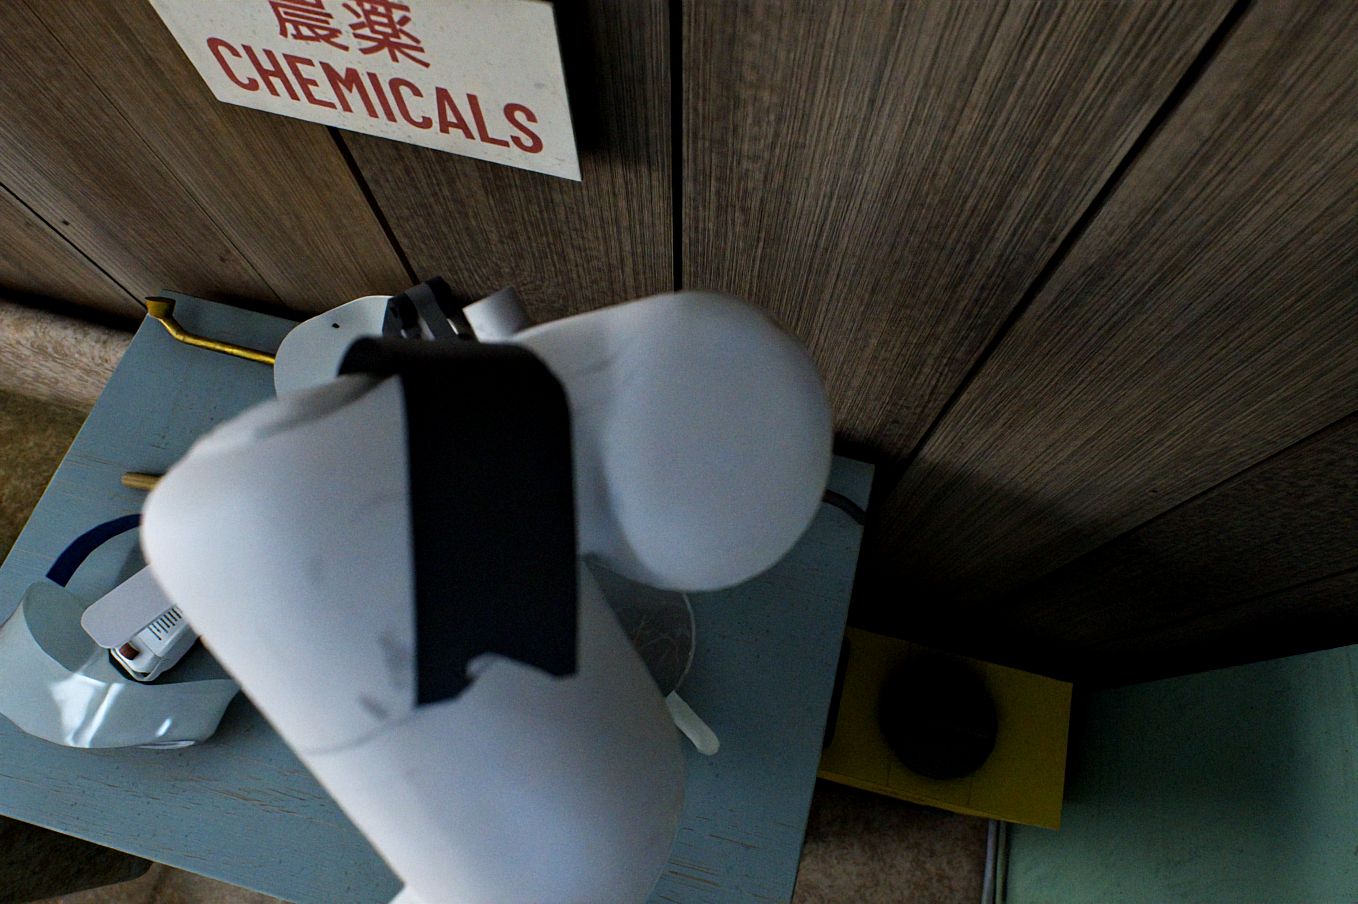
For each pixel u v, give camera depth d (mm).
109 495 604
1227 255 357
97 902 1247
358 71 363
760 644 581
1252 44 267
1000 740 975
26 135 526
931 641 1227
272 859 521
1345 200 315
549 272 522
